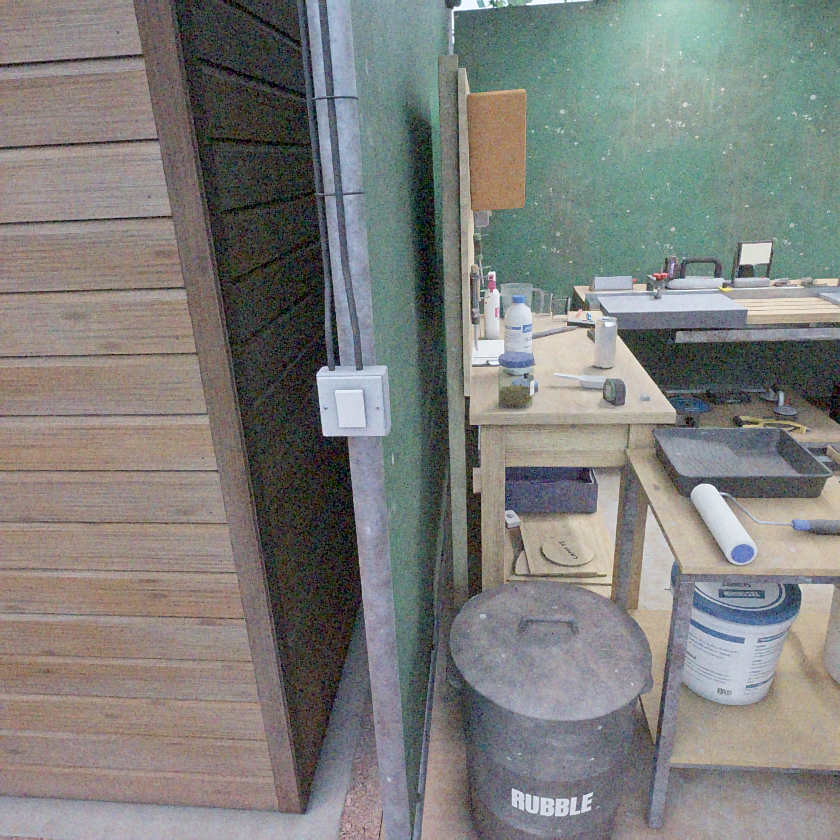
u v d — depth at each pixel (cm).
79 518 134.6
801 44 317.5
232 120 119.4
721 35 319.2
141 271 113.2
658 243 358.9
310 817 162.3
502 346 233.9
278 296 145.5
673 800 161.9
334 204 75.0
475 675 130.8
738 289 314.8
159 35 98.7
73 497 132.8
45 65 102.4
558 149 345.4
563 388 190.6
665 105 333.1
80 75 102.0
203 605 140.3
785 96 326.4
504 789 136.7
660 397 180.0
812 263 355.3
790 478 145.1
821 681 164.8
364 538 92.0
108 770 163.9
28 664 152.1
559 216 358.2
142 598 141.2
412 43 156.3
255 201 131.2
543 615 138.0
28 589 143.3
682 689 164.5
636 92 331.9
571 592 152.0
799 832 153.0
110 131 104.8
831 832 152.6
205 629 142.8
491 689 127.2
